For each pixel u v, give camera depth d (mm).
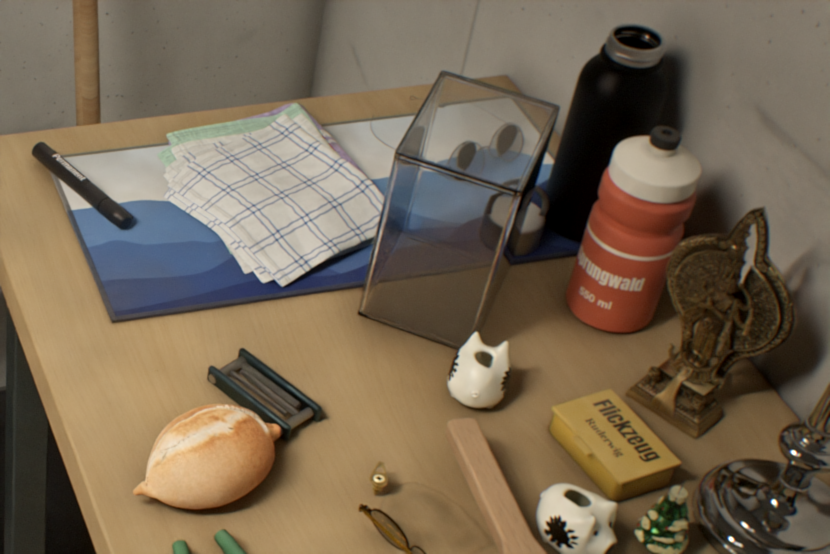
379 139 1520
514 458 1225
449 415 1258
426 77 1831
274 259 1370
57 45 2012
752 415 1274
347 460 1215
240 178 1429
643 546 1164
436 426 1248
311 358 1301
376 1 1931
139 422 1236
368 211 1413
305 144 1468
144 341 1307
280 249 1377
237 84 2130
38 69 2028
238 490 1154
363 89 2005
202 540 1149
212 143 1481
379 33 1936
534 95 1605
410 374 1292
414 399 1270
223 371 1268
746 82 1284
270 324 1330
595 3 1476
